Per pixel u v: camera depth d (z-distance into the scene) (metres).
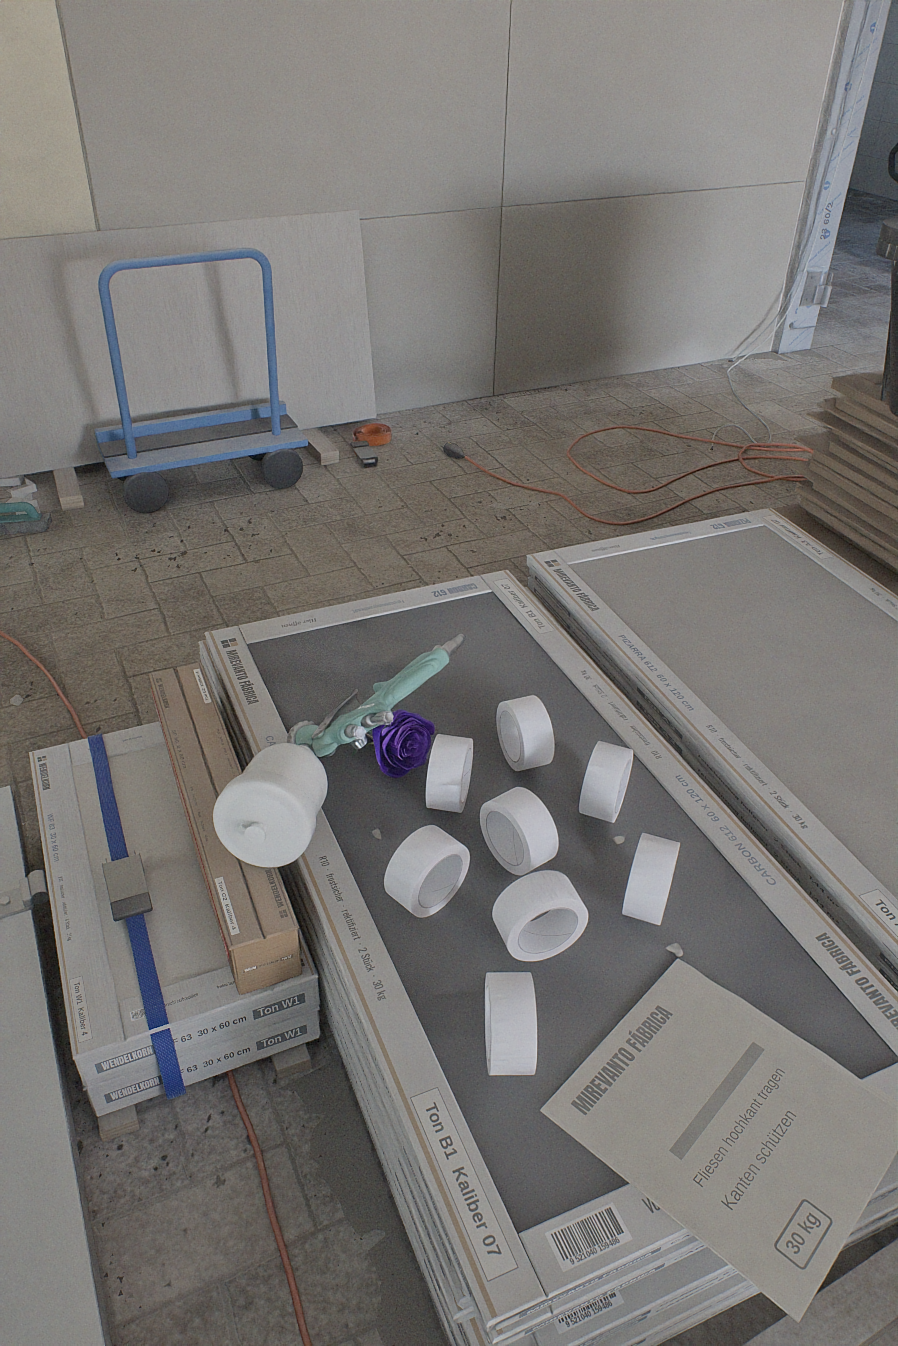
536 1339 1.002
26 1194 1.095
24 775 1.842
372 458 2.946
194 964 1.311
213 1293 1.143
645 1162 1.018
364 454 2.949
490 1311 0.907
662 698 1.651
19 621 2.255
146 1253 1.176
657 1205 0.984
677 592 1.931
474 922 1.273
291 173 2.747
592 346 3.475
